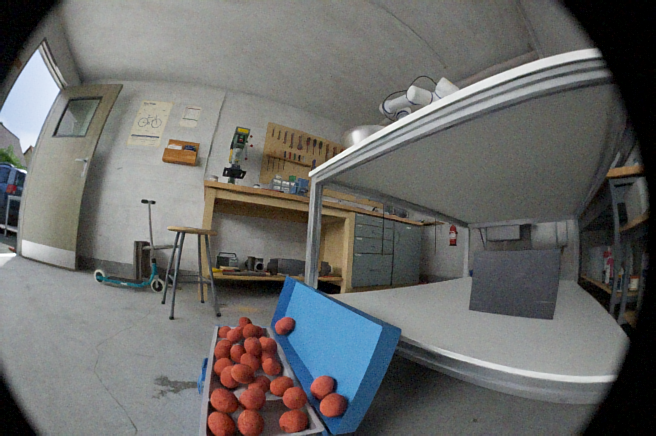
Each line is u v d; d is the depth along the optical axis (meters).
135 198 1.621
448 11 0.744
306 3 0.988
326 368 0.359
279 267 2.009
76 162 1.078
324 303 0.476
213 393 0.238
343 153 0.748
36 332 0.201
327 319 0.435
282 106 2.436
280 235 2.347
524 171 0.528
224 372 0.331
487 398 0.323
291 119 2.487
